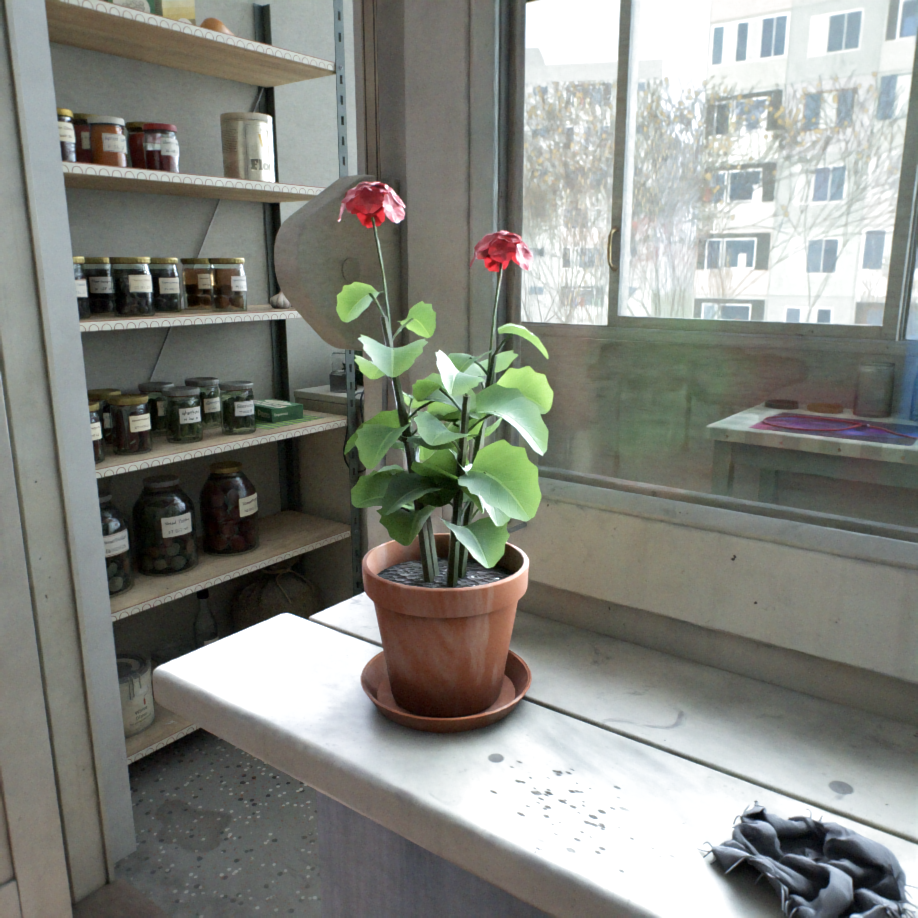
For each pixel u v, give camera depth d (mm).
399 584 561
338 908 837
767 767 543
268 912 1590
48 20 1676
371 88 755
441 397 577
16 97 1303
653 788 522
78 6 1586
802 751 561
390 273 790
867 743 571
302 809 1892
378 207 523
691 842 473
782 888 418
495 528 567
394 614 576
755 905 426
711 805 505
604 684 652
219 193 2067
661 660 691
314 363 2613
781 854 450
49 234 1434
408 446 582
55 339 1468
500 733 583
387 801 525
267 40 2278
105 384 2062
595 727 592
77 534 1553
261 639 731
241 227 2320
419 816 509
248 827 1831
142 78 2026
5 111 1299
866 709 612
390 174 790
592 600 741
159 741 1973
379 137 761
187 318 1870
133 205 2054
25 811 1427
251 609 2328
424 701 592
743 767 543
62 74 1874
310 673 669
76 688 1536
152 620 2269
